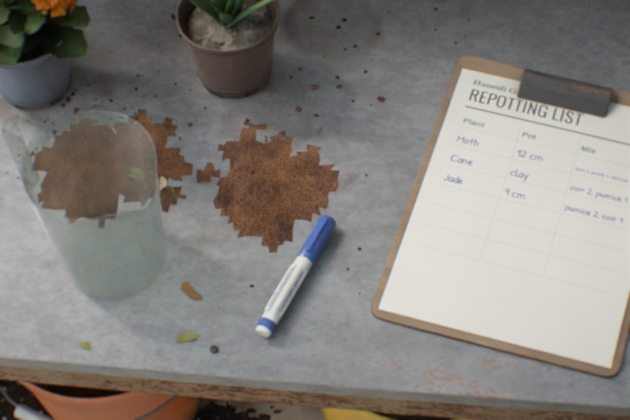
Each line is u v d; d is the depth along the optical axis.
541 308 1.226
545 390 1.186
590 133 1.334
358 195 1.309
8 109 1.386
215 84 1.363
